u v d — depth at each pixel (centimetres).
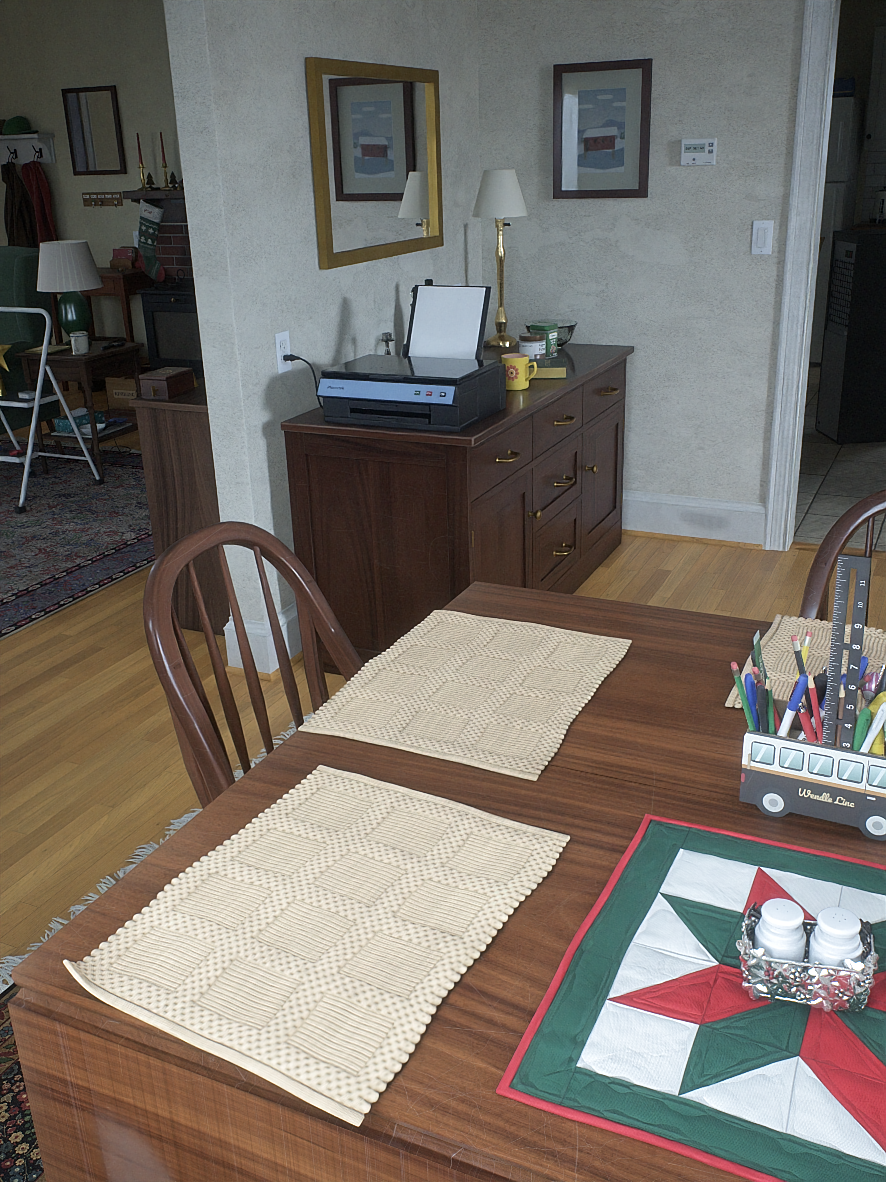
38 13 730.6
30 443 507.4
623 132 403.2
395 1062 97.1
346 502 319.1
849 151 724.9
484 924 113.9
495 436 312.6
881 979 105.3
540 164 421.5
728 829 129.4
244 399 311.6
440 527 308.7
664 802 135.1
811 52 369.7
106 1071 107.3
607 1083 94.6
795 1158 87.0
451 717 156.4
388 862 124.9
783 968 101.0
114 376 719.2
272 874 123.2
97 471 553.8
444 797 137.6
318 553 329.6
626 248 418.7
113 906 119.5
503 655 174.6
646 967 107.6
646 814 132.0
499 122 422.7
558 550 378.6
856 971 98.8
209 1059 102.6
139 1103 106.8
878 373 565.4
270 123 306.1
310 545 328.7
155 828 266.0
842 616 118.0
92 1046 106.9
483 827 130.3
